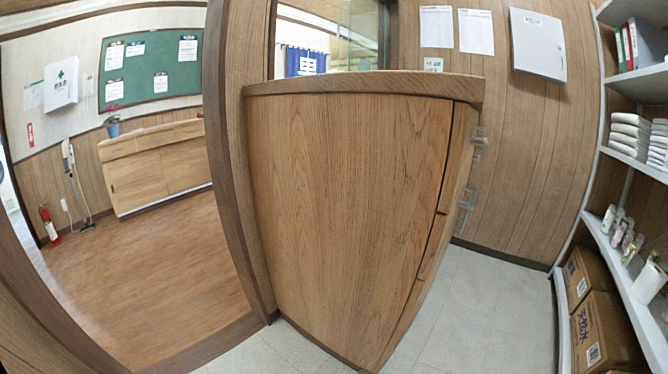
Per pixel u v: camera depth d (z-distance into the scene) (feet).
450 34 3.110
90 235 2.969
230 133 1.597
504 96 2.878
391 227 1.045
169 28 4.329
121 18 2.631
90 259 2.268
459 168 0.774
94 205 3.591
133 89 4.149
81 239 2.628
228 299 2.782
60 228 2.147
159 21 3.928
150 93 4.719
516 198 3.164
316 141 1.209
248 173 1.838
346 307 1.498
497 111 3.052
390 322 1.239
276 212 1.710
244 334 2.240
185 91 5.760
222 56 1.298
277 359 1.958
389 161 0.958
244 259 1.960
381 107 0.907
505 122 3.006
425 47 3.524
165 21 4.113
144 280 2.580
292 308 2.202
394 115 0.880
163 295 2.452
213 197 6.158
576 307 1.265
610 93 1.121
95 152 3.465
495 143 3.238
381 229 1.088
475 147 3.521
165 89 5.128
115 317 1.510
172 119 5.693
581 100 1.756
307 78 1.101
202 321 2.256
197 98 6.246
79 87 2.299
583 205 1.986
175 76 5.268
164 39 4.389
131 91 4.110
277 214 1.709
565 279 2.027
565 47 1.629
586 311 0.935
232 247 2.120
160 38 4.250
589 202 1.970
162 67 4.756
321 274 1.563
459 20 2.879
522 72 2.463
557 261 2.460
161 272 2.924
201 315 2.353
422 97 0.780
